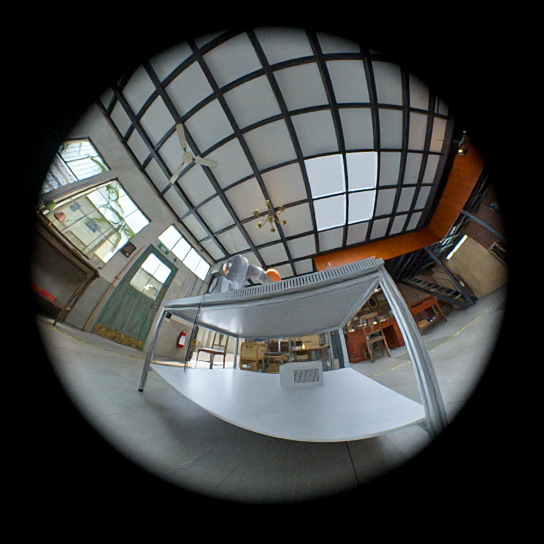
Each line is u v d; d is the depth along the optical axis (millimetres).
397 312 234
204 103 751
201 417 299
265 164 1879
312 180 2081
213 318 866
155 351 1310
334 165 1747
